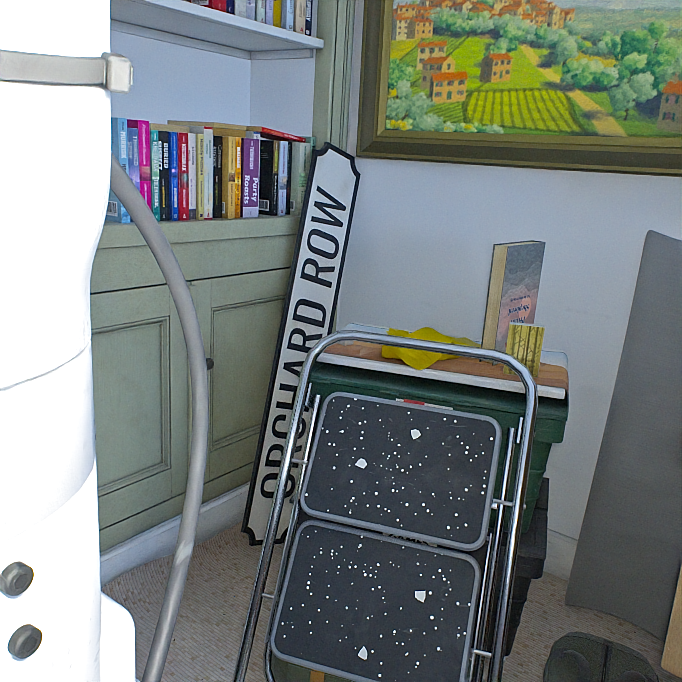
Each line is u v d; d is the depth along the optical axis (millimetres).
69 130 120
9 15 108
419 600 1250
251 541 1791
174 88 1812
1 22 107
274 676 1362
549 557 1808
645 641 1587
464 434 1315
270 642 1280
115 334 1501
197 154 1584
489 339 1462
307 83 1890
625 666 1337
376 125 1880
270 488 1827
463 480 1282
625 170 1492
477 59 1679
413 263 1918
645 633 1614
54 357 134
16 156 113
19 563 132
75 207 125
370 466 1329
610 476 1544
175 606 255
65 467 143
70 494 146
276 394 1812
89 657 164
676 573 1484
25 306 124
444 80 1743
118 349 1515
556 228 1653
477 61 1680
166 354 1615
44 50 113
